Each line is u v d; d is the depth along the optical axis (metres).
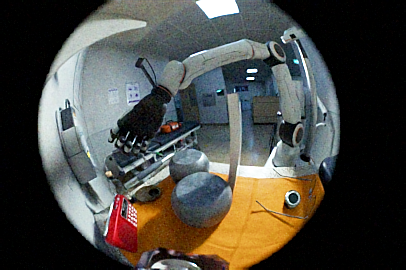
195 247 0.065
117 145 0.195
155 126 0.274
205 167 0.214
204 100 4.263
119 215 0.078
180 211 0.102
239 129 0.131
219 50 0.213
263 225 0.065
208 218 0.088
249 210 0.114
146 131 0.279
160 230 0.102
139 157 1.062
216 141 2.638
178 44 1.748
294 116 0.215
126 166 0.906
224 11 0.604
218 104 4.003
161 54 2.093
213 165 0.304
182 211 0.101
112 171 1.256
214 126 4.195
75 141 0.135
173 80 0.243
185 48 1.994
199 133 3.582
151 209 0.154
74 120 0.148
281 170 0.173
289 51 0.998
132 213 0.116
